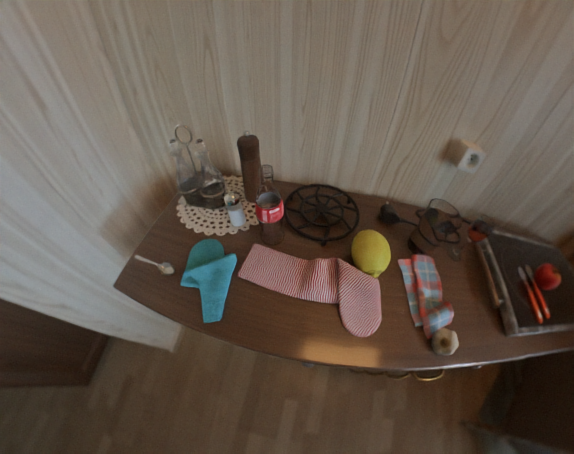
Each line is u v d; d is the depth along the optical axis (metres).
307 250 0.387
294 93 0.363
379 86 0.315
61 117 0.237
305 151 0.473
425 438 0.543
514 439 0.280
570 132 0.198
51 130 0.223
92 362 0.543
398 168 0.448
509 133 0.278
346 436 0.605
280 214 0.329
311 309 0.308
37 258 0.229
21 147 0.169
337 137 0.426
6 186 0.154
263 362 0.866
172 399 0.655
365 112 0.364
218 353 0.872
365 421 0.653
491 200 0.426
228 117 0.430
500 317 0.271
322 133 0.426
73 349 0.464
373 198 0.503
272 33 0.270
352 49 0.272
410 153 0.408
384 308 0.309
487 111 0.269
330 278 0.334
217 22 0.254
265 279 0.332
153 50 0.292
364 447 0.557
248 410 0.686
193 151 0.530
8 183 0.157
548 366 0.379
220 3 0.223
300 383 0.800
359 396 0.747
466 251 0.393
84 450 0.333
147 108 0.422
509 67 0.188
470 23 0.167
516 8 0.116
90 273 0.390
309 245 0.395
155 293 0.299
